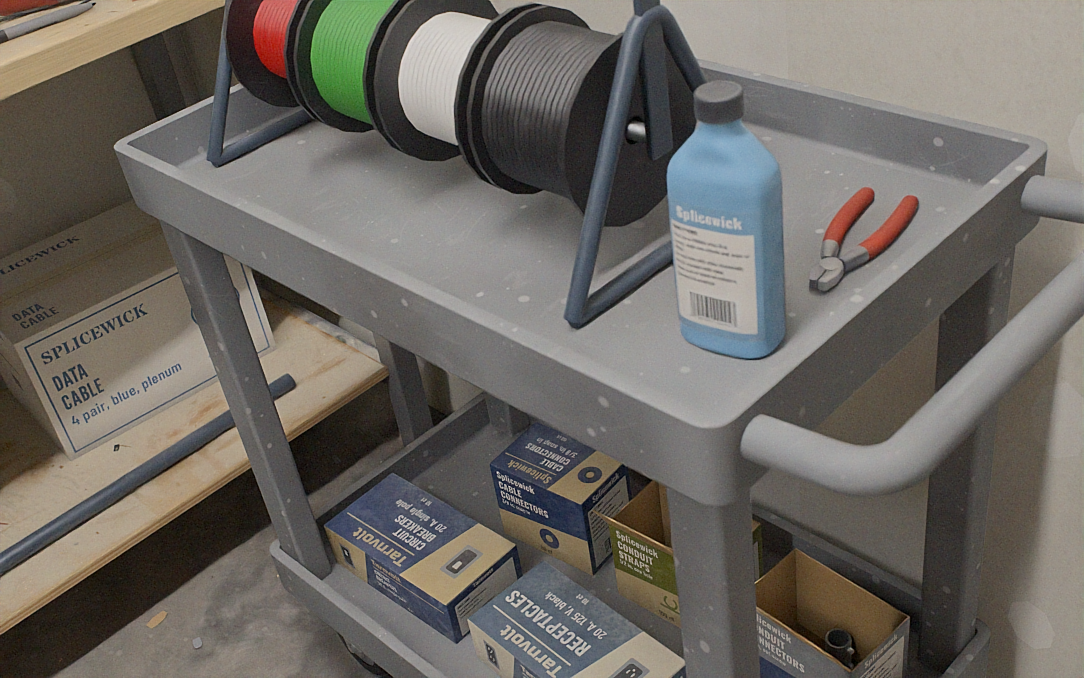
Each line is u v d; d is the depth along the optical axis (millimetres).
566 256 1057
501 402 1772
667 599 1456
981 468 1174
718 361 906
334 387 1956
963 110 1101
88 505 1766
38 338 1785
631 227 1080
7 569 1703
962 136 1035
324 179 1246
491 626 1422
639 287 1001
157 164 1208
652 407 793
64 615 1907
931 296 919
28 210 2073
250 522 2020
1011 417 1245
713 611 901
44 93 2024
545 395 884
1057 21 996
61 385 1838
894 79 1137
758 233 833
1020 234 1001
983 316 1063
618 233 1075
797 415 830
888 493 734
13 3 1444
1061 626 1346
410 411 2025
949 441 746
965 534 1220
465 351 937
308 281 1078
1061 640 1357
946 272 923
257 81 1271
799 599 1420
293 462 1513
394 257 1098
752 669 957
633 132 970
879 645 1252
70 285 1882
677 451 799
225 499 2077
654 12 897
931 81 1110
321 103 1187
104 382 1883
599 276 1023
